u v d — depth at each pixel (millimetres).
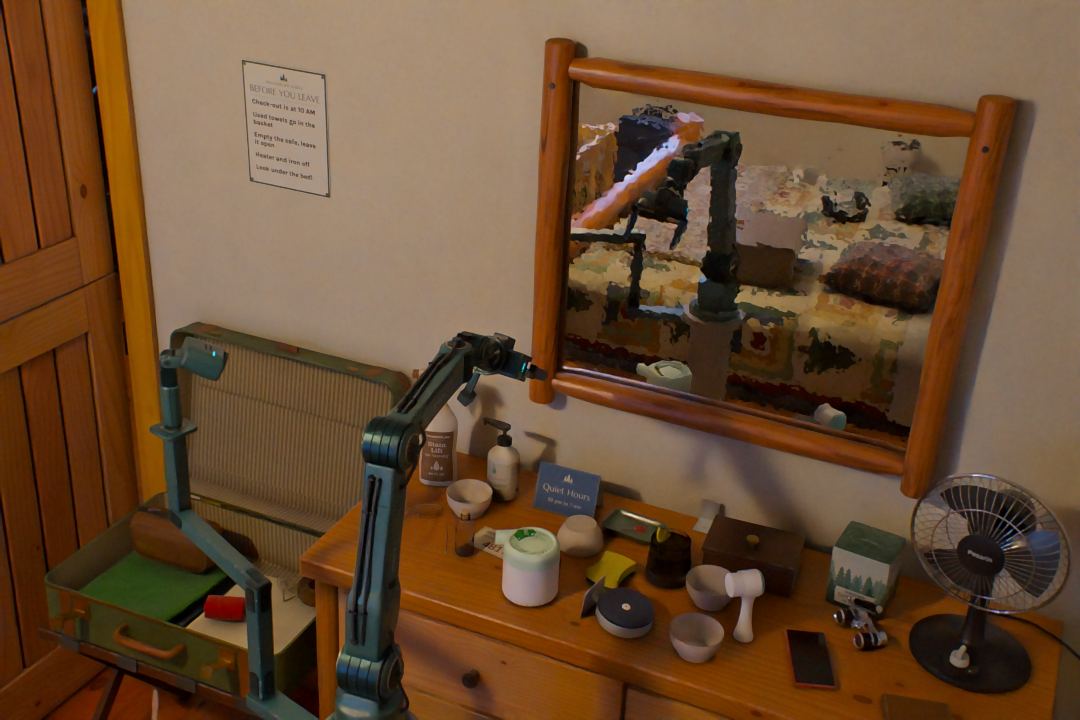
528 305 2822
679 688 2361
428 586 2570
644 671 2380
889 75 2322
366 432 1935
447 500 2788
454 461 2877
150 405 3403
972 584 2374
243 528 3217
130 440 3482
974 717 2313
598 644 2433
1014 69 2237
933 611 2574
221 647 2775
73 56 3003
